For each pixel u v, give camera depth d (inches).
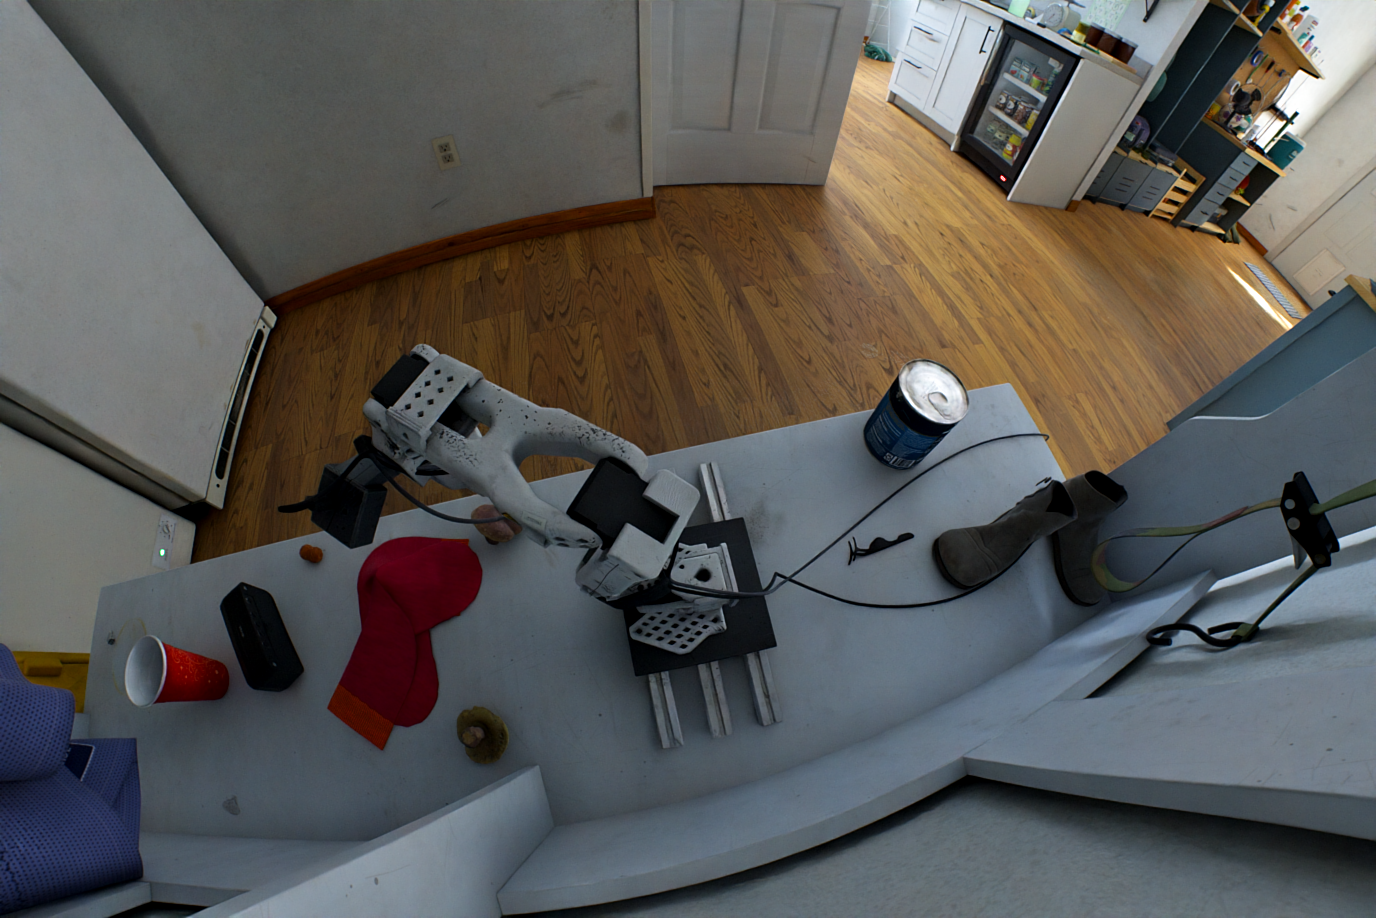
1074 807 6.11
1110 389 52.38
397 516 18.77
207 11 18.17
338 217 44.17
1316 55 44.88
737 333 50.98
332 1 23.15
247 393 43.73
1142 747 5.32
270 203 37.84
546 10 32.08
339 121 34.05
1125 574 17.20
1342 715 2.54
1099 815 5.38
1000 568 17.53
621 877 8.38
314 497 8.53
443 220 51.18
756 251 58.28
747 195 65.21
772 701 15.52
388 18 27.00
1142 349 58.08
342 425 43.51
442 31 30.43
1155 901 2.92
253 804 12.02
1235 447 10.93
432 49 31.72
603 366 48.01
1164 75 55.07
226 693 14.02
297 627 15.99
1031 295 60.06
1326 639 4.82
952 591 18.42
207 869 7.39
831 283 56.17
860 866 7.79
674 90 51.06
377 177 42.10
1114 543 17.78
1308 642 5.23
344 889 4.01
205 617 15.42
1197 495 12.92
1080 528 17.56
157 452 27.99
